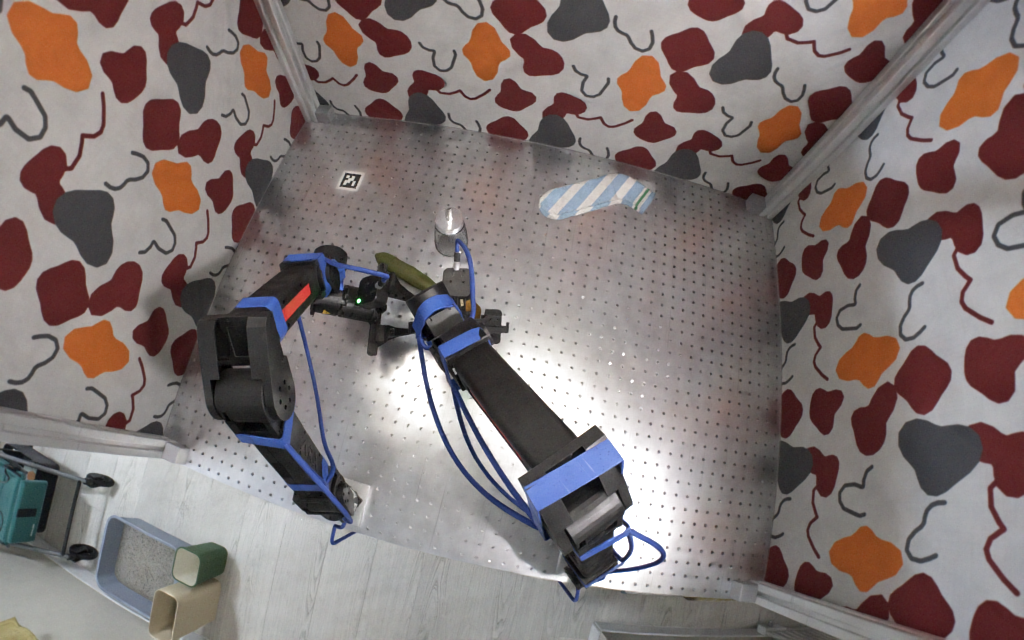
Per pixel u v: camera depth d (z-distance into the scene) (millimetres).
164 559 1338
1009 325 294
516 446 372
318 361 782
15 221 352
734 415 751
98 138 444
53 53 330
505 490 708
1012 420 272
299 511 686
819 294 695
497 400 418
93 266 496
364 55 807
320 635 1324
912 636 289
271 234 880
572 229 887
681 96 724
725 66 626
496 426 431
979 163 341
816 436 624
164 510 1457
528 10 640
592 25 637
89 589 1209
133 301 595
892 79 469
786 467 686
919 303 443
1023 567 216
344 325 808
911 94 458
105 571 1252
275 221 891
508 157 954
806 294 738
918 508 371
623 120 831
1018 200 287
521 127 933
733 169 856
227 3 588
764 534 669
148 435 660
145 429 665
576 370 782
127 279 572
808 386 681
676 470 717
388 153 957
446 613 1373
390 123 993
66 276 450
